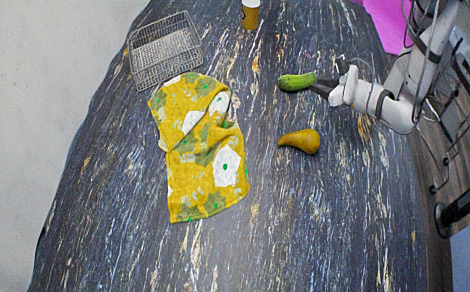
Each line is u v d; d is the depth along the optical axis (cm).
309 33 91.6
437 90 174.2
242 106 73.8
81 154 67.3
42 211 55.7
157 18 97.6
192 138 68.4
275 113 72.5
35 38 44.4
